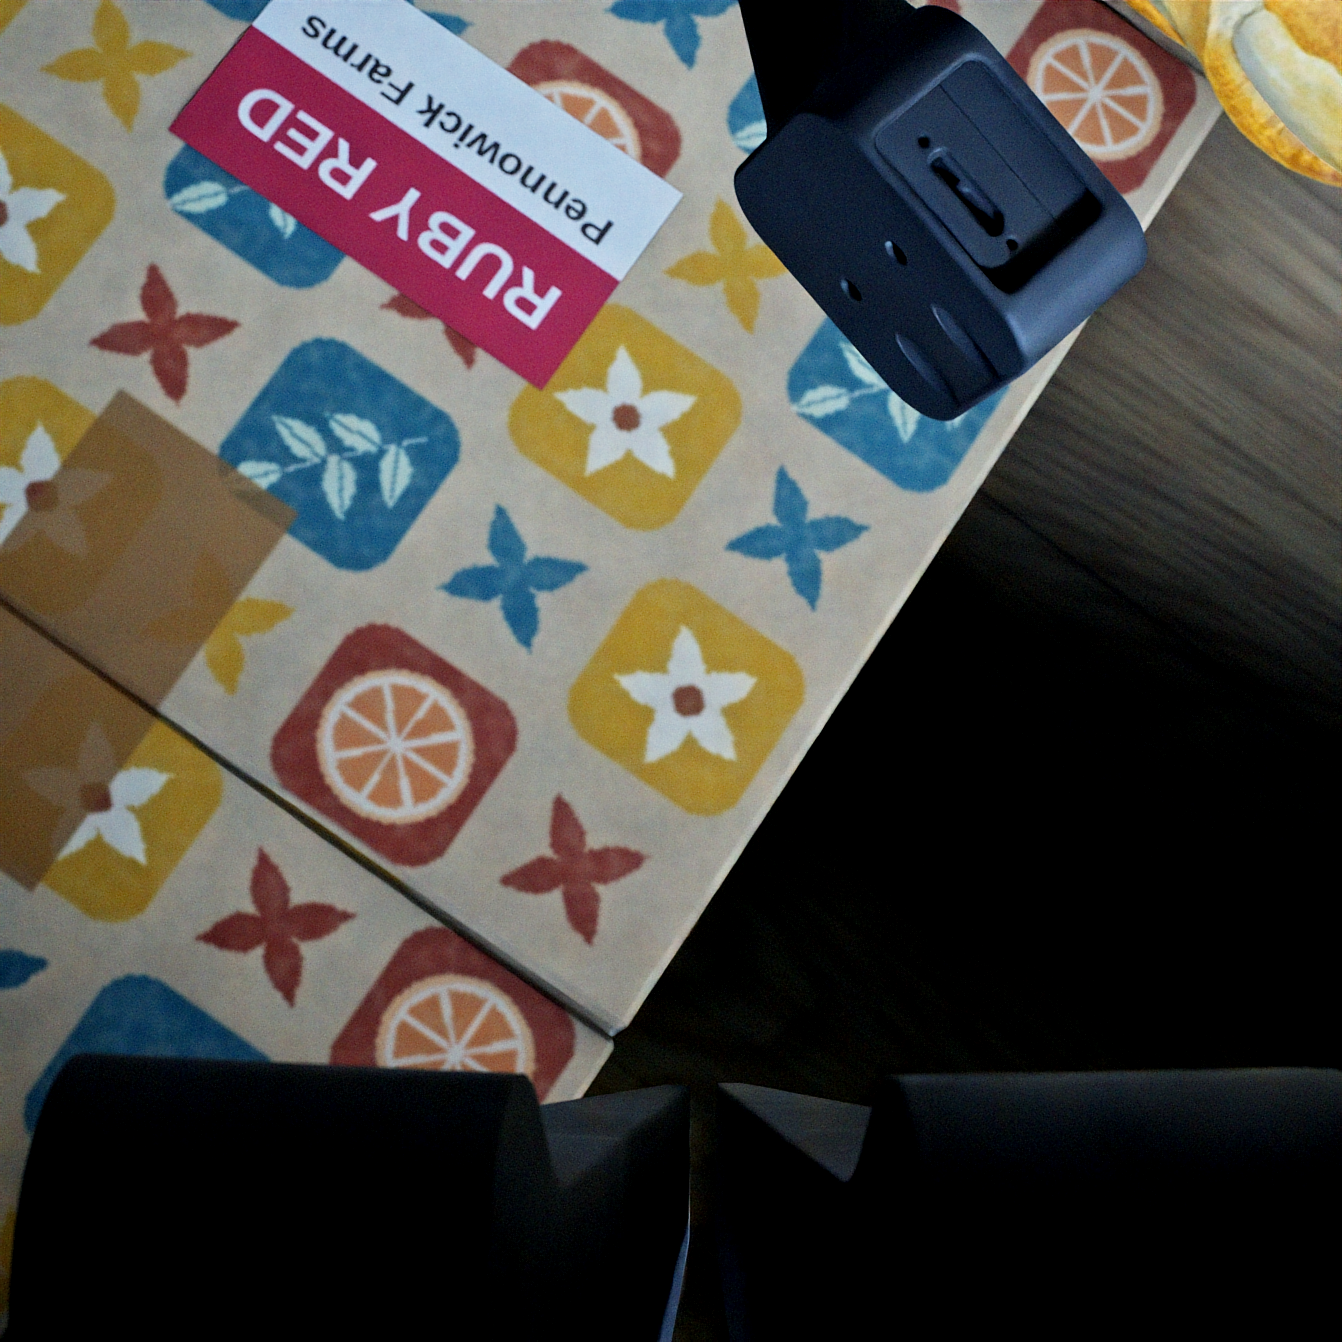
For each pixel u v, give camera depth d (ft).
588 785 2.569
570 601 2.602
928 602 4.022
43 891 2.455
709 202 2.713
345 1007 2.499
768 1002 4.380
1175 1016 4.526
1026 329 1.510
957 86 1.523
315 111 2.650
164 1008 2.461
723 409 2.671
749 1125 0.646
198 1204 0.457
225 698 2.518
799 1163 0.575
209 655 2.524
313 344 2.604
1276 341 3.140
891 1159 0.479
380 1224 0.456
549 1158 0.509
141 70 2.626
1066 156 1.524
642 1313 0.637
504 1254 0.469
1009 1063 4.448
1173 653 3.780
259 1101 0.469
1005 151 1.524
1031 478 3.627
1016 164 1.524
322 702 2.535
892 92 1.507
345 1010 2.498
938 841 4.493
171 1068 0.477
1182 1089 0.473
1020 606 3.896
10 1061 2.421
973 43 1.519
